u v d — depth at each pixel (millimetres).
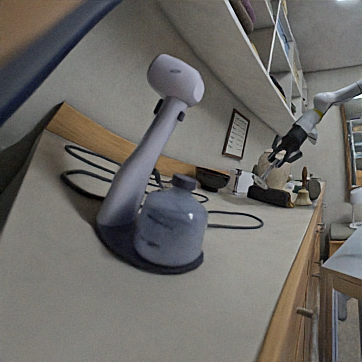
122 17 335
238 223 170
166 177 301
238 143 805
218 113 720
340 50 1966
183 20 521
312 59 2151
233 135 781
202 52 638
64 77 140
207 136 598
